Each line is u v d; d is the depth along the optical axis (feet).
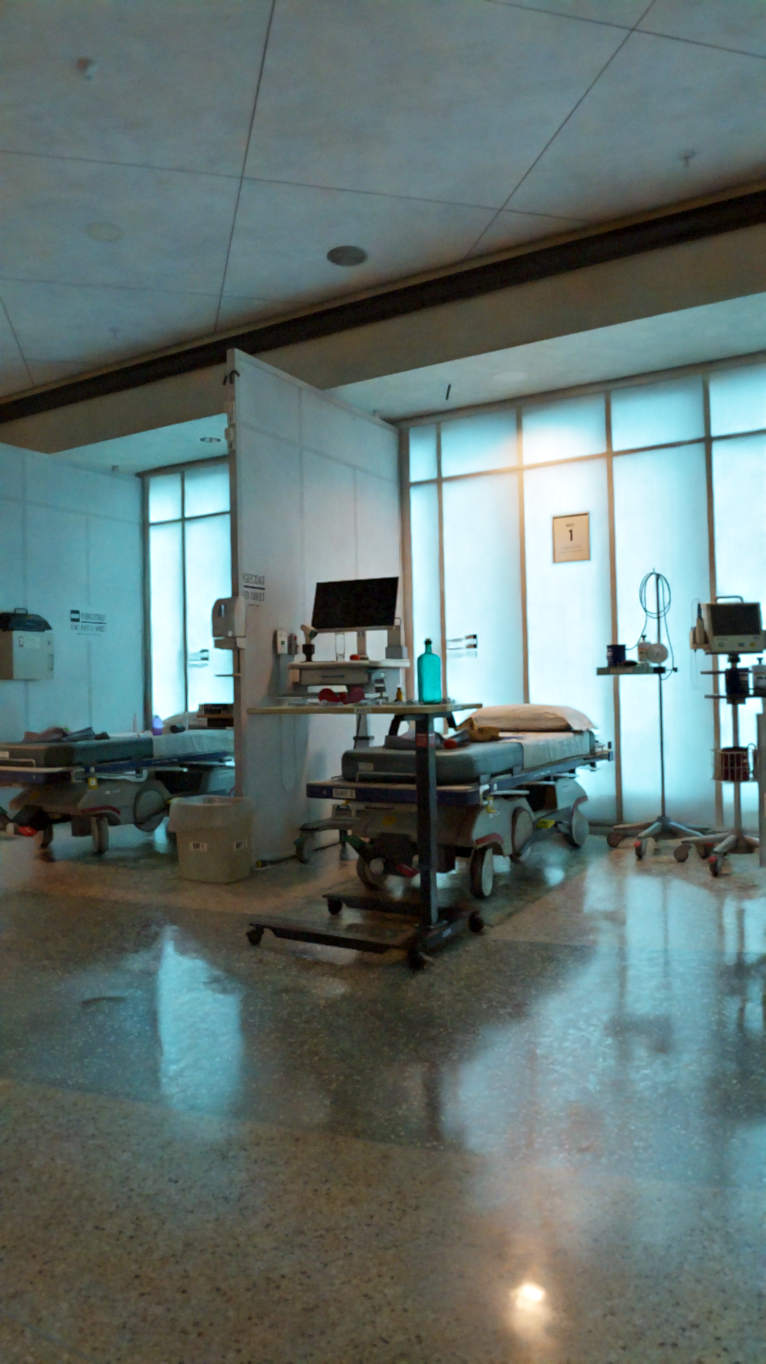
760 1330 4.015
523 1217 4.983
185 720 20.166
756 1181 5.260
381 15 10.044
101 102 11.436
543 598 18.325
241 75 11.011
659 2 9.889
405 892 13.080
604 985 8.839
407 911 11.310
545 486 18.302
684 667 16.884
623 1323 4.102
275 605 15.843
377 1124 6.120
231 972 9.529
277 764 15.764
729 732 16.463
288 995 8.776
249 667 15.147
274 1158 5.693
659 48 10.649
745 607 14.343
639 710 17.318
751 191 13.670
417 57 10.764
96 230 14.677
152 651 23.961
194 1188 5.353
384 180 13.477
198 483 23.132
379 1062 7.149
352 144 12.536
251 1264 4.615
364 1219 5.004
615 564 17.552
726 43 10.560
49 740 16.613
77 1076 6.972
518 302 15.707
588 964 9.517
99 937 10.981
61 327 18.644
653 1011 8.096
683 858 14.700
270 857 15.491
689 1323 4.083
